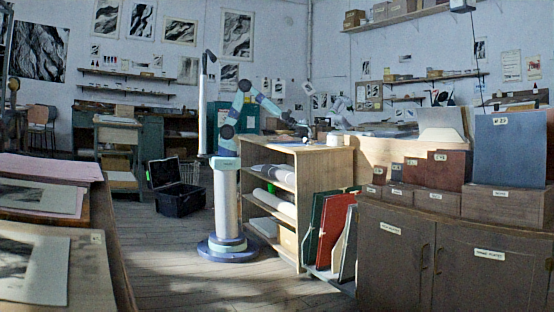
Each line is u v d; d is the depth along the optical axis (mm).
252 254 2230
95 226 620
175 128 6129
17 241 401
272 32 7821
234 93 7011
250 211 2887
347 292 1625
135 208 2990
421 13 5481
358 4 7106
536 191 976
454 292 1068
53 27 5211
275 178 2511
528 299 833
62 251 431
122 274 441
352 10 6760
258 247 2363
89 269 407
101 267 428
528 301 830
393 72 6053
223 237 2280
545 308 774
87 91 5357
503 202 1057
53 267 367
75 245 478
